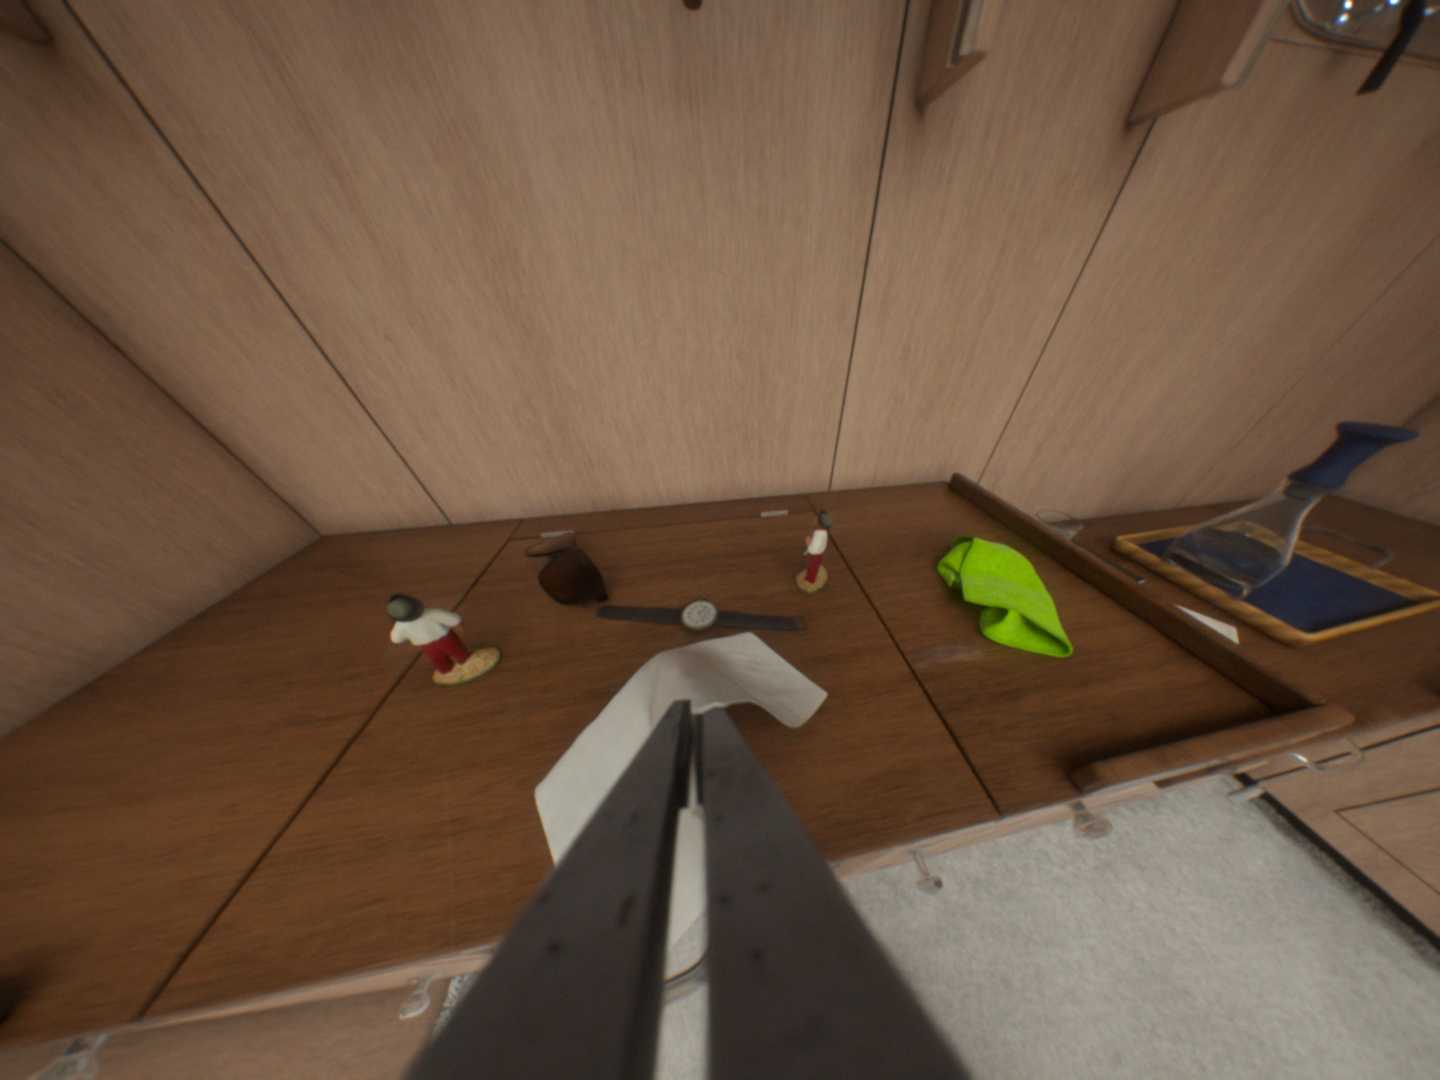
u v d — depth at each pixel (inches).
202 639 12.34
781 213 13.14
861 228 13.85
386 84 9.82
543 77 10.22
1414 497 28.30
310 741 9.37
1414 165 15.75
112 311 11.72
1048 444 22.98
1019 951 23.65
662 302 14.31
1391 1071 19.36
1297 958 23.03
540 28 9.67
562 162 11.37
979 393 19.61
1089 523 28.19
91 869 7.14
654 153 11.59
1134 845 28.28
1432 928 21.89
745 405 17.73
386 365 14.07
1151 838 28.64
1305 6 11.70
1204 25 10.80
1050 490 25.99
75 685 10.75
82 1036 5.56
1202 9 10.80
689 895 6.63
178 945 6.28
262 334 12.79
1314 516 28.78
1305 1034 20.53
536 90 10.35
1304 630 18.27
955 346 17.62
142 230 10.71
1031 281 16.23
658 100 10.87
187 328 12.33
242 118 9.75
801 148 12.11
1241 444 26.43
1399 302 20.52
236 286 11.87
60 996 5.76
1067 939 24.06
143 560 12.36
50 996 5.76
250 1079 13.36
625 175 11.81
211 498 14.28
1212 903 25.36
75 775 8.64
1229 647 10.58
